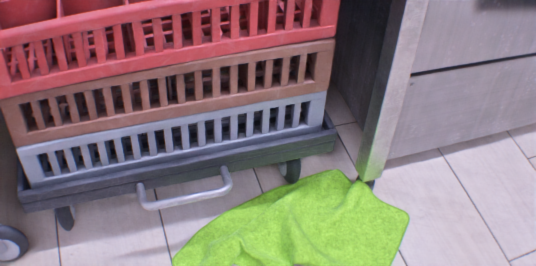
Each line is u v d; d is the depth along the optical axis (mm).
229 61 790
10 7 727
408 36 803
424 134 1073
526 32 949
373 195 1061
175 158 896
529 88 1085
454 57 935
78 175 853
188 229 1005
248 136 919
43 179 835
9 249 888
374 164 1005
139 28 708
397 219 1037
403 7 768
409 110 1004
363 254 978
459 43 913
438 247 997
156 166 875
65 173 847
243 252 960
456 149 1173
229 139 914
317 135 938
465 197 1082
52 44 765
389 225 1027
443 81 977
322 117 940
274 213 1013
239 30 800
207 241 982
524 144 1194
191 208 1038
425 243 1003
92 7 777
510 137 1207
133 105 827
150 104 819
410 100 985
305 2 766
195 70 783
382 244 997
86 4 770
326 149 968
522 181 1116
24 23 753
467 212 1055
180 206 1040
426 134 1075
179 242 984
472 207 1064
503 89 1056
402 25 784
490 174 1127
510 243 1004
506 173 1130
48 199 842
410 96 977
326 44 822
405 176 1115
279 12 920
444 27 875
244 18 822
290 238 963
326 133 942
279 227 997
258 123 977
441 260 977
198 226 1011
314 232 1006
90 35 782
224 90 858
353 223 1023
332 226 1009
